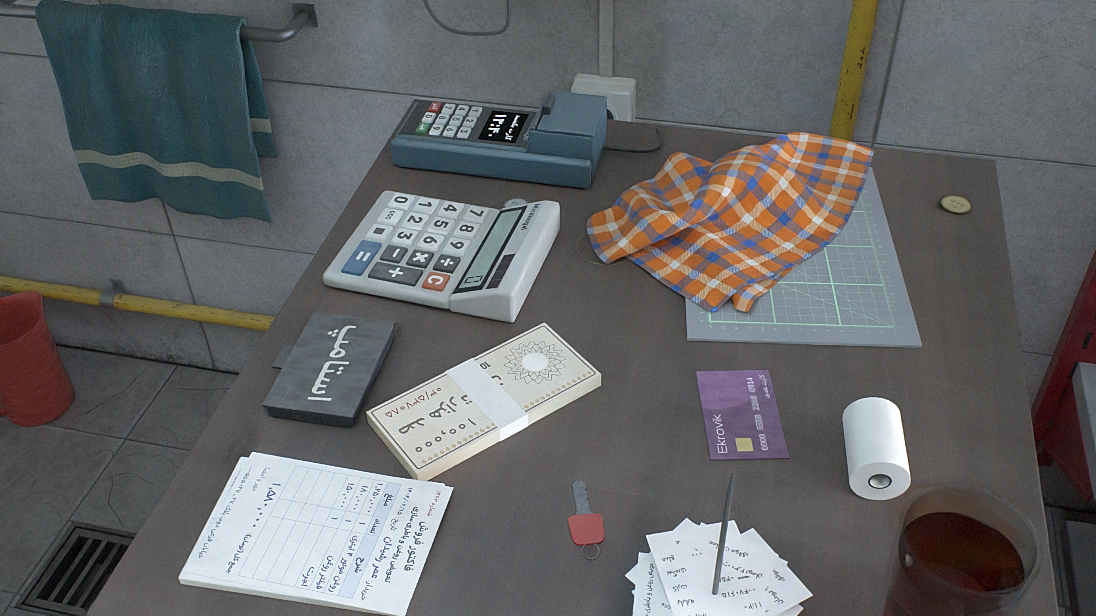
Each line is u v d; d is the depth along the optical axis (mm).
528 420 753
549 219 888
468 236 896
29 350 1646
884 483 693
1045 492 1555
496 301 824
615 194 967
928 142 1238
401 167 1008
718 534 651
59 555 1546
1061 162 1217
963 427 746
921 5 1137
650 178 985
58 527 1583
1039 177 1233
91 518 1594
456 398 762
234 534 683
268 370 806
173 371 1829
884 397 770
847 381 783
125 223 1644
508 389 767
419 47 1317
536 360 789
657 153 1016
